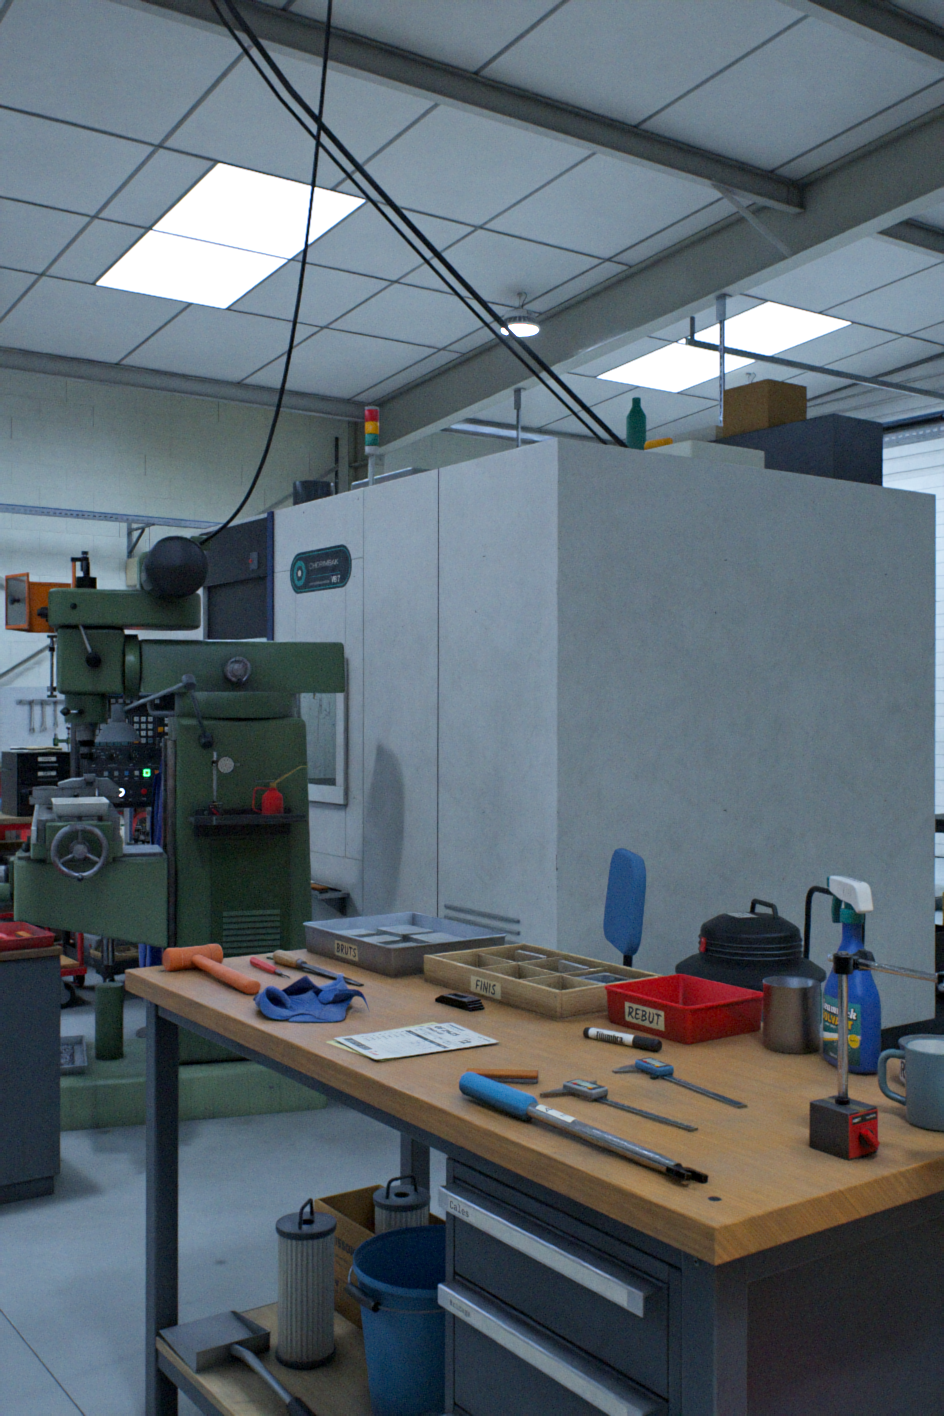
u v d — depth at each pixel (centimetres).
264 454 440.3
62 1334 304.2
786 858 503.5
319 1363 248.2
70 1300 321.6
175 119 790.3
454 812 488.8
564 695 442.0
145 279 1024.6
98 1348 297.5
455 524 488.3
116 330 1127.5
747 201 936.8
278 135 814.2
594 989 225.8
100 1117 453.8
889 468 1337.3
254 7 681.2
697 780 476.9
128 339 1150.2
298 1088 474.4
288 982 252.8
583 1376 151.3
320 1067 200.2
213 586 667.5
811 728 511.2
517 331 1086.2
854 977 191.0
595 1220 154.3
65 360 1187.2
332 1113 470.2
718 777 482.8
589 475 447.9
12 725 1180.8
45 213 904.5
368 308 1104.7
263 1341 253.5
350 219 935.8
